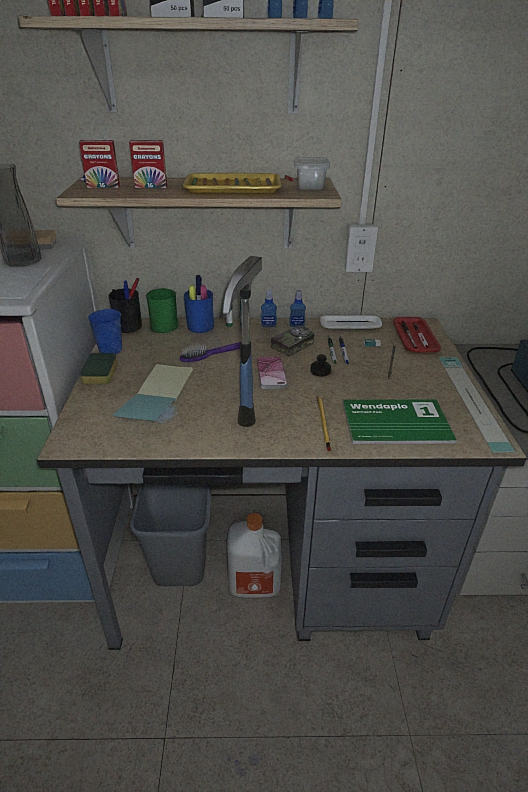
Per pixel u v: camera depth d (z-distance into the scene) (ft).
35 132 4.042
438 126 4.057
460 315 4.987
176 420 3.616
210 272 4.707
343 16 3.653
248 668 4.622
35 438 3.879
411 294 4.856
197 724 4.245
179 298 4.847
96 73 3.567
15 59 3.771
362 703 4.388
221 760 4.037
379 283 4.790
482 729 4.231
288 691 4.463
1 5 3.592
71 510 3.713
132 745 4.117
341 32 3.706
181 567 5.077
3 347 3.437
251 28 3.147
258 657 4.704
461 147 4.145
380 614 4.471
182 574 5.154
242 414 3.515
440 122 4.041
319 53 3.775
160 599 5.176
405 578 4.102
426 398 3.857
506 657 4.722
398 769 3.997
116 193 3.804
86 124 4.015
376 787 3.900
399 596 4.328
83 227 4.463
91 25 3.127
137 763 4.016
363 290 4.828
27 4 3.591
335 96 3.931
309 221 4.460
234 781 3.924
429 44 3.753
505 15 3.663
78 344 4.259
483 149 4.155
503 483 4.071
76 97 3.912
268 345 4.491
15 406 3.710
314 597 4.320
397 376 4.102
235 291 2.819
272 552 4.830
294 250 4.603
